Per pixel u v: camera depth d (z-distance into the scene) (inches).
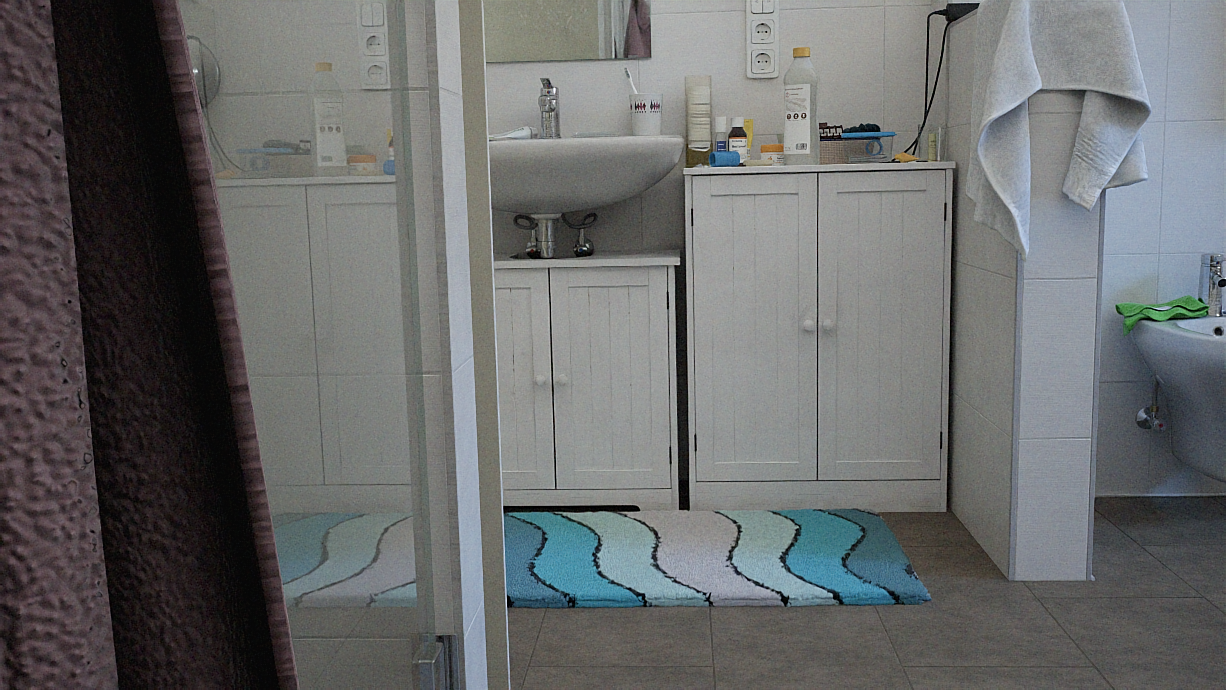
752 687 69.60
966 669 71.37
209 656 9.25
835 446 104.04
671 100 111.98
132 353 8.89
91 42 8.76
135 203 8.95
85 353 8.79
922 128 103.43
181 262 10.25
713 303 102.94
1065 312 83.32
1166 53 101.79
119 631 9.04
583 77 112.14
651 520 101.47
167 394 9.07
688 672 71.92
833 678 70.56
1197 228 103.85
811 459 104.34
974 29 93.99
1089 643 74.81
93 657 8.02
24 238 7.62
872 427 103.76
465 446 51.36
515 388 105.37
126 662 9.08
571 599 83.53
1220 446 96.30
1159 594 83.04
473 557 52.88
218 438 10.44
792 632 77.79
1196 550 92.29
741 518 101.31
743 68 111.14
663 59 111.45
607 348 104.33
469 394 52.52
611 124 112.65
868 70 110.50
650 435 105.29
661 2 110.67
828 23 110.07
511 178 97.25
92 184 8.72
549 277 105.15
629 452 105.64
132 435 8.89
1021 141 80.01
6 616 7.57
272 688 10.94
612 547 94.13
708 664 73.03
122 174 8.89
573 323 104.17
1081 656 72.85
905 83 110.48
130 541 8.95
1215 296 100.94
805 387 103.40
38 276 7.69
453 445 49.15
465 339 51.76
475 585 53.27
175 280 9.40
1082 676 69.99
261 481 8.83
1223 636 75.39
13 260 7.58
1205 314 100.24
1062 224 82.41
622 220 113.97
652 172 98.50
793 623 79.35
